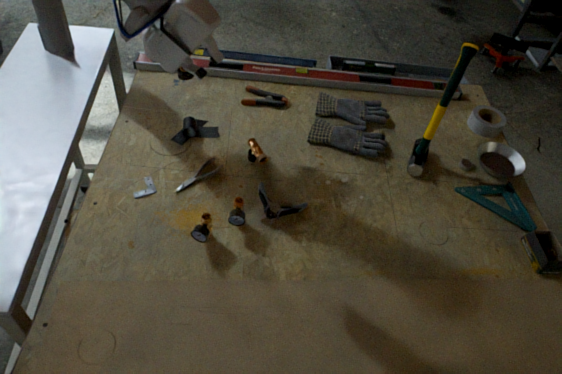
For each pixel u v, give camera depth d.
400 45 3.730
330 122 1.463
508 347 0.988
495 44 3.915
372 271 1.097
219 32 3.566
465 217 1.248
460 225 1.226
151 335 0.923
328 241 1.144
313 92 1.563
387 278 1.089
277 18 3.815
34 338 0.906
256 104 1.477
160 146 1.308
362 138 1.388
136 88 1.475
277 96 1.497
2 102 1.355
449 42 3.852
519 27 3.973
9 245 1.035
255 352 0.922
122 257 1.051
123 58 3.196
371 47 3.659
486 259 1.158
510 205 1.278
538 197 2.696
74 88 1.434
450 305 1.044
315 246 1.129
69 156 1.266
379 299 1.034
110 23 3.485
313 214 1.198
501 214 1.254
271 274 1.062
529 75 3.627
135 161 1.258
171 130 1.358
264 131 1.399
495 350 0.981
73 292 0.968
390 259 1.127
